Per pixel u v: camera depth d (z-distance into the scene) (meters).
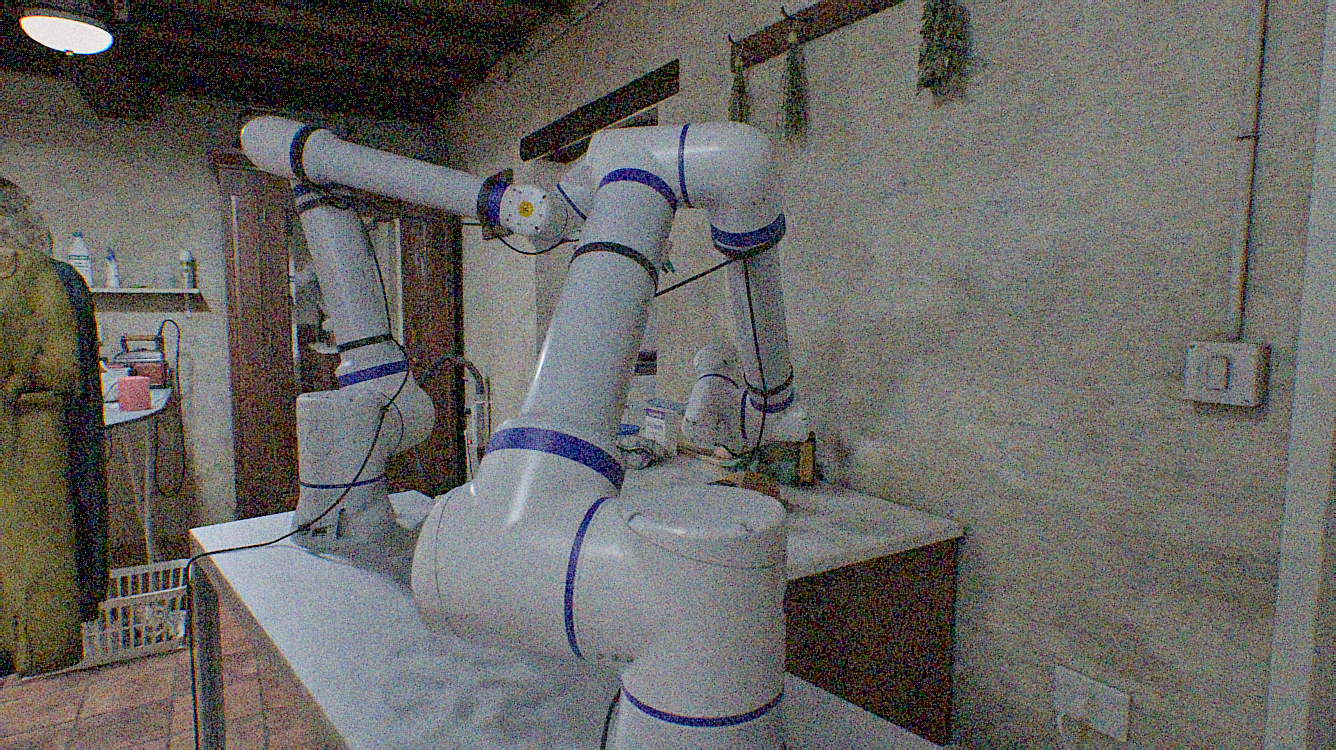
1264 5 0.951
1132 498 1.129
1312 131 0.923
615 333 0.857
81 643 1.180
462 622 0.695
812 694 0.881
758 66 1.844
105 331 3.732
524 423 0.761
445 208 1.437
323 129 1.453
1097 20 1.141
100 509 1.360
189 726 2.233
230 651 2.707
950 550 1.375
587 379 0.813
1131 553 1.134
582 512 0.695
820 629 1.209
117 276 3.644
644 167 0.999
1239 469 1.007
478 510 0.716
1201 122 1.026
